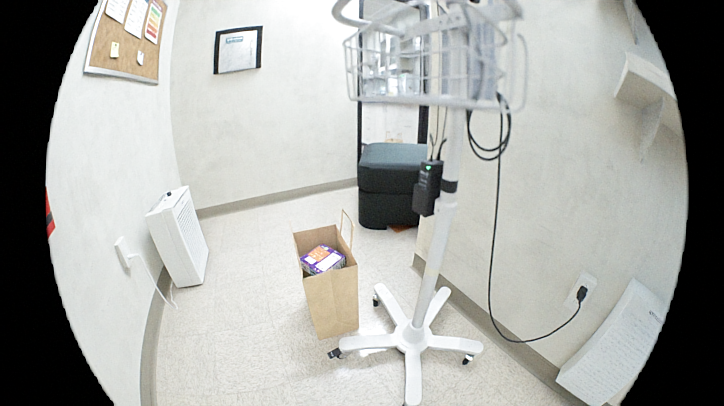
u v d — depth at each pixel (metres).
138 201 0.582
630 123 0.141
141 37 0.358
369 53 4.075
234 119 1.358
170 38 0.739
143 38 0.383
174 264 0.692
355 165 2.088
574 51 0.239
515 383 0.396
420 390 0.420
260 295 0.849
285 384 0.480
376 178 1.289
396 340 0.624
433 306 0.738
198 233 0.945
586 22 0.155
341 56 1.626
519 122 0.473
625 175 0.184
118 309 0.222
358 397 0.468
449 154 0.390
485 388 0.427
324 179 1.962
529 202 0.487
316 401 0.440
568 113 0.323
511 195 0.544
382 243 1.294
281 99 1.510
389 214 1.384
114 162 0.368
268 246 1.211
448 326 0.724
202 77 1.086
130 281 0.375
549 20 0.263
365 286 0.965
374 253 1.203
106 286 0.196
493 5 0.199
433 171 0.433
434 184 0.439
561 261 0.387
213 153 1.344
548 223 0.431
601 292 0.236
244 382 0.439
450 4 0.279
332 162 1.947
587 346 0.211
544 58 0.335
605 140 0.233
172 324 0.524
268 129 1.540
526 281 0.502
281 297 0.860
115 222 0.355
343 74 1.700
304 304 0.840
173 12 0.623
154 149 0.793
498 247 0.606
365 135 3.929
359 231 1.417
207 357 0.470
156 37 0.524
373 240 1.323
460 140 0.373
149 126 0.707
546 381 0.327
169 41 0.739
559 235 0.397
